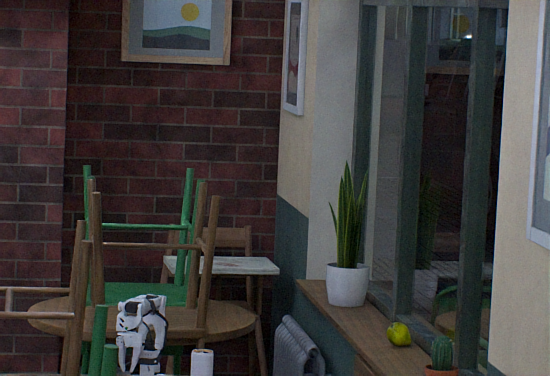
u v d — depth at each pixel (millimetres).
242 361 6888
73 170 6691
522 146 3477
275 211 6839
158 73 6701
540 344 3317
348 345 5252
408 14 5204
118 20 6653
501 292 3598
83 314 3977
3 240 6330
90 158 6696
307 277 6069
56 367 6416
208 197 6789
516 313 3484
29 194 6326
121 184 6728
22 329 6379
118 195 6731
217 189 6791
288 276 6470
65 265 6729
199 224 5366
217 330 5198
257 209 6826
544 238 3234
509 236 3551
